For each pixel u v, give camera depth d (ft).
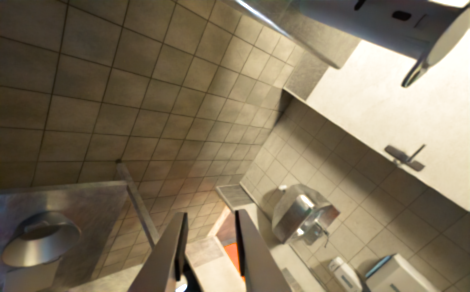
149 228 4.187
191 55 4.739
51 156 4.453
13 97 3.643
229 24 4.807
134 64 4.247
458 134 4.479
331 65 2.325
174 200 7.356
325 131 6.869
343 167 6.506
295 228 6.147
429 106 4.746
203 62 4.982
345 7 1.389
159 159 5.951
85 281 5.962
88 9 3.487
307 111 7.264
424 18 1.160
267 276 0.305
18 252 4.069
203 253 9.506
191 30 4.447
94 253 5.518
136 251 7.872
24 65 3.489
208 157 7.009
